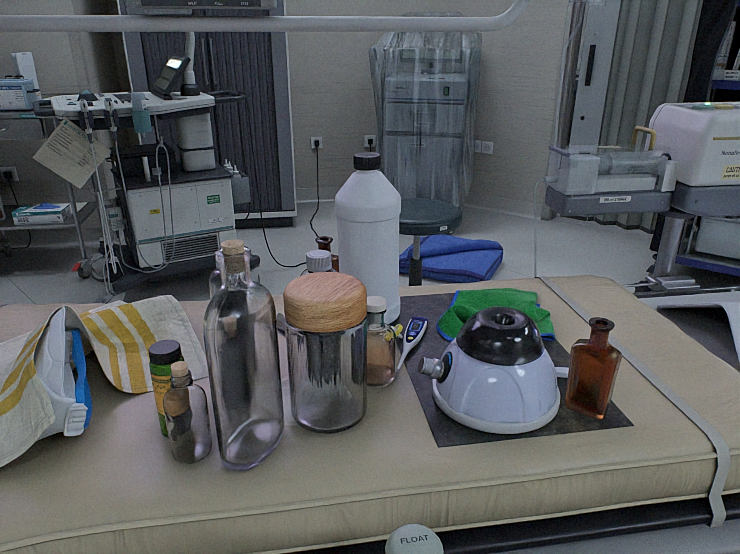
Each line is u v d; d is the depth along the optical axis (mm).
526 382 585
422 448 575
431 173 3583
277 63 3409
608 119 3652
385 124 3515
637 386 675
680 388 672
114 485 528
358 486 534
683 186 1024
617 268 3221
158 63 3325
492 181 4160
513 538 567
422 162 3566
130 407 638
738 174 1005
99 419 618
